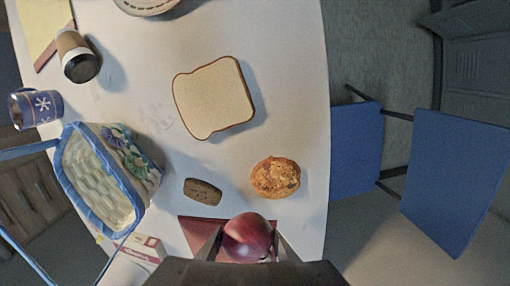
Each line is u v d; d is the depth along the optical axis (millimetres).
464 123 242
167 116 265
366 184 616
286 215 317
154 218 342
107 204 239
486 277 283
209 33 225
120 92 254
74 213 906
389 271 461
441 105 830
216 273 56
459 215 257
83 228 773
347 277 495
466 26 485
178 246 370
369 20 814
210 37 227
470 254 373
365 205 839
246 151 278
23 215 588
